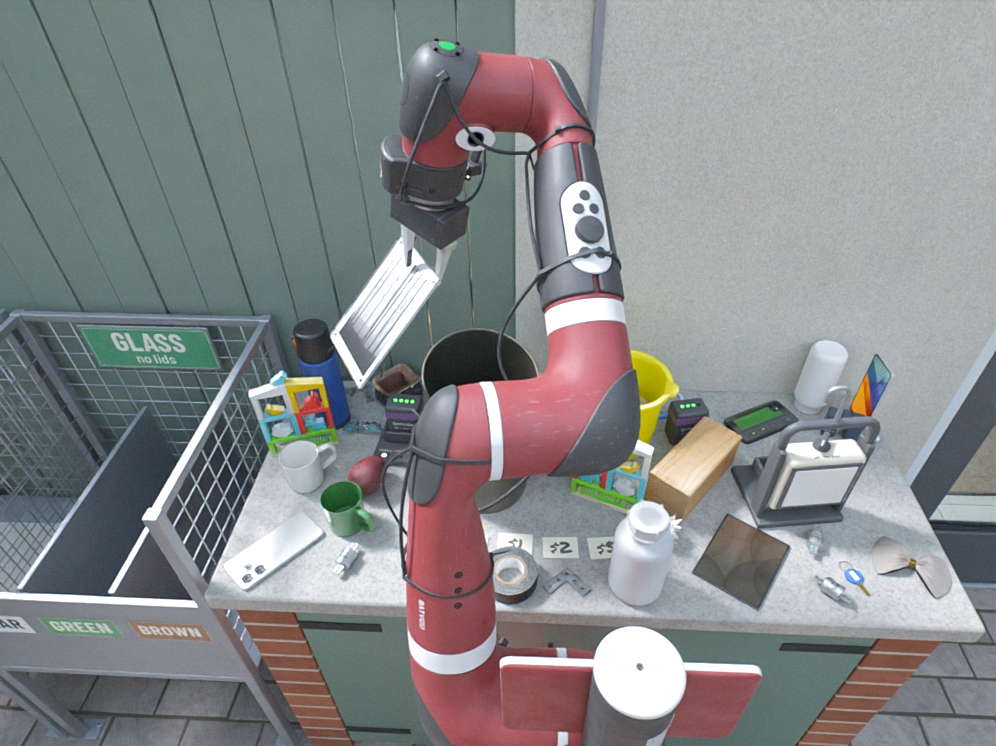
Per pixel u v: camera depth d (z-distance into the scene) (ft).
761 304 4.483
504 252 4.343
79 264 4.603
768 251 4.209
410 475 2.205
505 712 2.302
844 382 4.910
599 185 2.377
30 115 3.890
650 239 4.196
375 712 4.981
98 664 4.586
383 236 4.310
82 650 4.448
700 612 3.629
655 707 1.813
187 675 4.625
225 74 3.685
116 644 4.359
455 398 2.098
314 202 4.183
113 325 4.779
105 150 4.026
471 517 2.227
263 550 3.930
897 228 4.056
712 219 4.081
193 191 4.165
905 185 3.870
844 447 3.752
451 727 2.531
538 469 2.159
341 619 4.034
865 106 3.585
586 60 3.503
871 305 4.442
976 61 3.407
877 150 3.742
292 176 4.061
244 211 4.256
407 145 2.530
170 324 4.753
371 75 3.635
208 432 3.881
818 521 4.045
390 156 2.554
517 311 4.631
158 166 4.064
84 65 3.693
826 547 3.943
